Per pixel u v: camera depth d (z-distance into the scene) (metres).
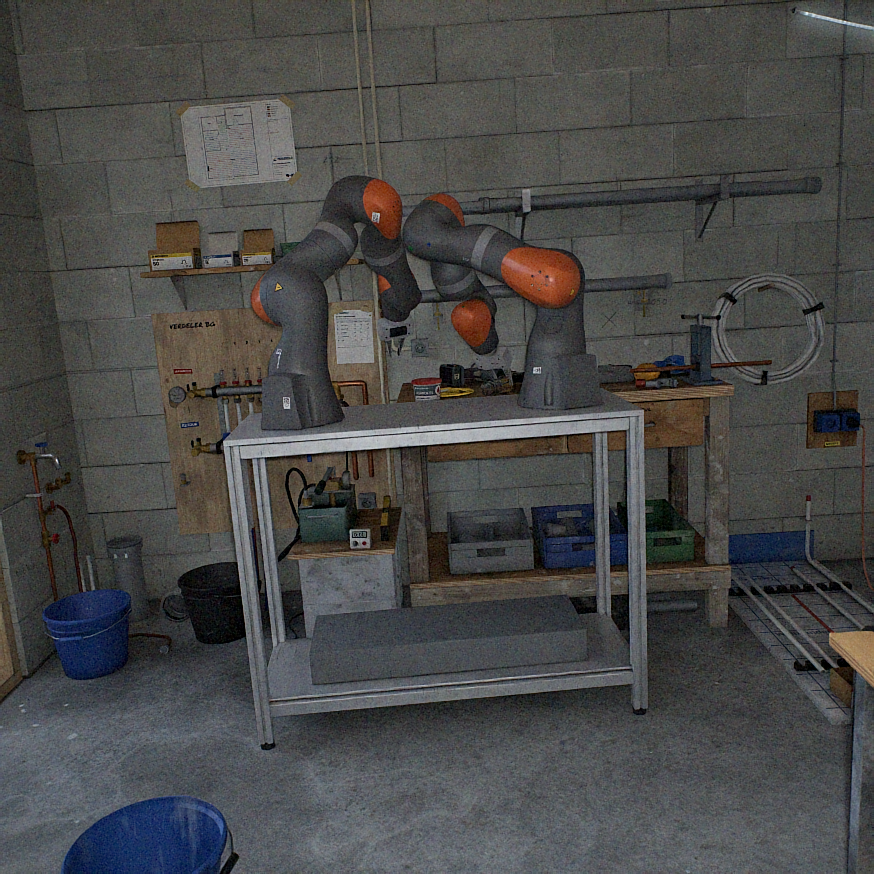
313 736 2.427
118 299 3.284
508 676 2.400
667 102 3.128
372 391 3.337
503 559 2.953
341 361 3.312
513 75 3.110
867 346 3.313
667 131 3.149
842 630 2.811
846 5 3.046
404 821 2.025
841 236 3.226
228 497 3.429
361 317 3.276
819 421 3.314
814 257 3.243
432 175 3.185
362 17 3.071
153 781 2.256
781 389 3.349
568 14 3.066
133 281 3.269
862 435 3.387
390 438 2.214
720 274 3.258
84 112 3.142
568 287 2.266
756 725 2.336
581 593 2.917
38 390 3.107
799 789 2.049
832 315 3.288
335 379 3.327
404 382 3.348
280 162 3.175
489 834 1.959
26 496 2.958
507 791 2.115
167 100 3.132
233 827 2.044
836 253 3.231
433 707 2.544
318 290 2.263
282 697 2.363
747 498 3.443
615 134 3.152
